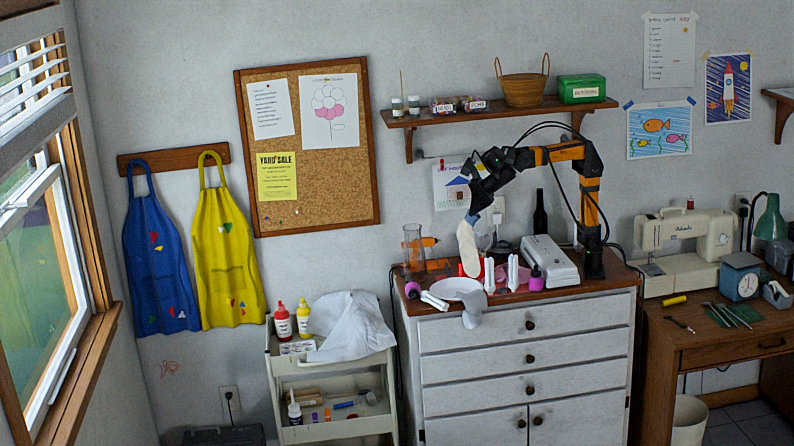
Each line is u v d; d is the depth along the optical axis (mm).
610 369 2829
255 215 2897
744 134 3053
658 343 2751
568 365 2815
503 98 2883
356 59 2759
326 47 2750
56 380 2150
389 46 2776
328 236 2977
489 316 2694
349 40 2752
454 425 2821
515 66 2853
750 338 2657
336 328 2832
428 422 2803
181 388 3108
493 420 2835
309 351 2851
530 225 3063
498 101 2839
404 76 2817
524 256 2937
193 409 3146
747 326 2628
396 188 2949
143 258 2891
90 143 2667
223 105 2771
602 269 2788
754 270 2785
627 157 3014
